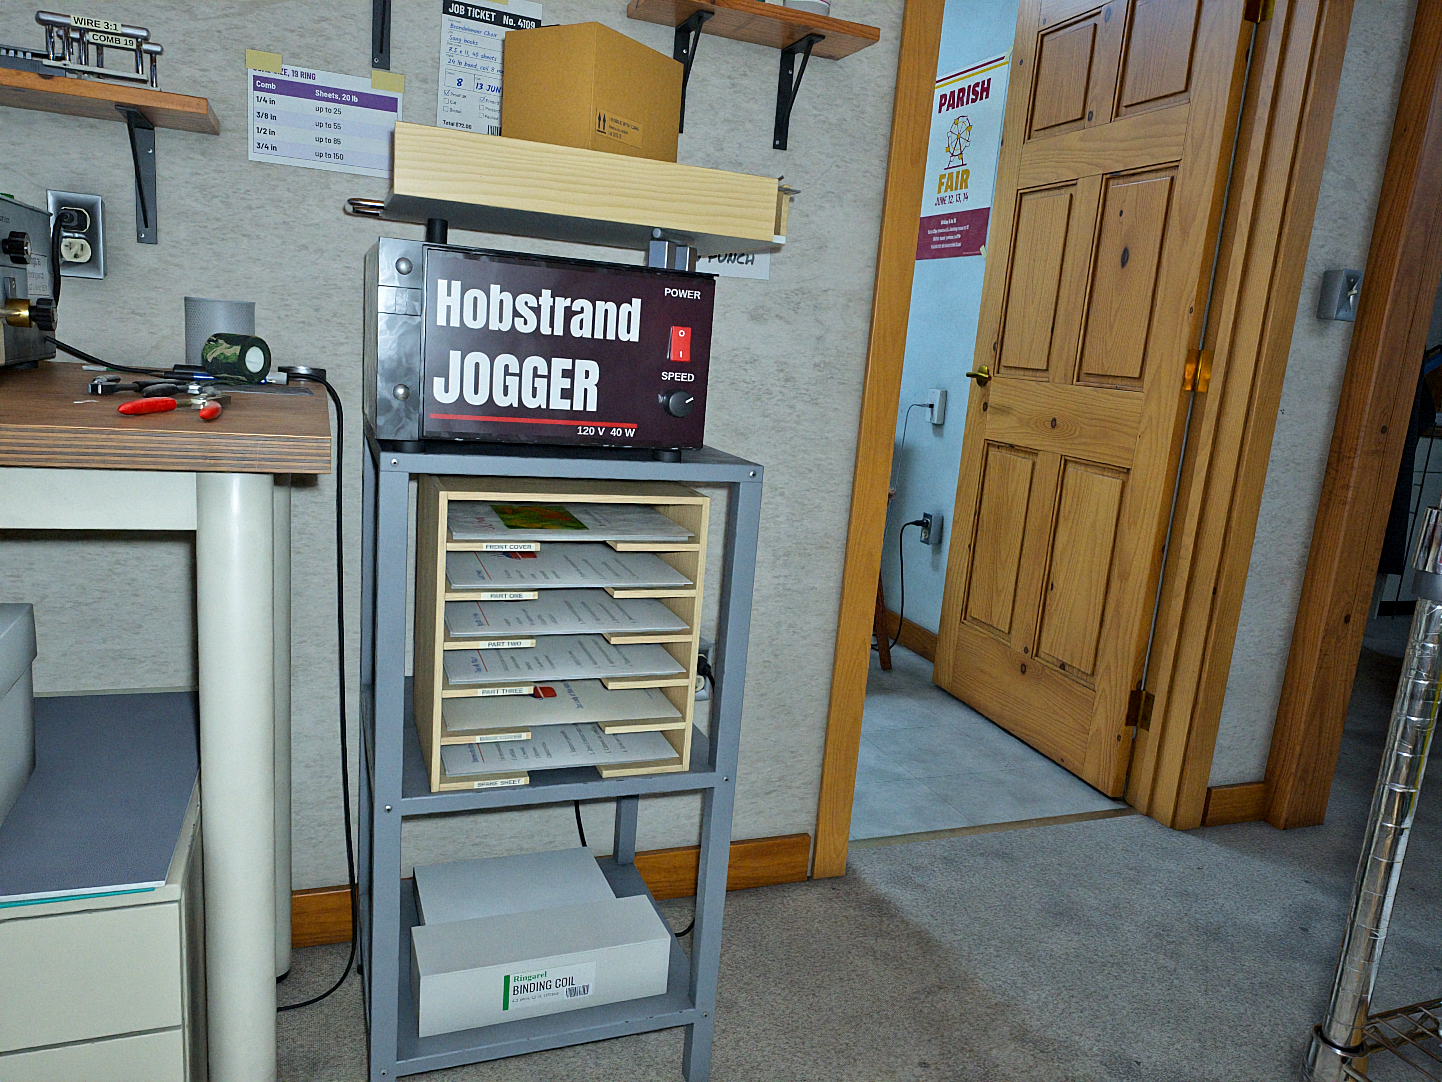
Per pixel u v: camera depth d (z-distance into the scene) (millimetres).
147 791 985
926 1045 1540
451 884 1536
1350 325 2225
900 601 3709
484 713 1216
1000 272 2922
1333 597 2289
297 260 1447
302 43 1392
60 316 1357
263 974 935
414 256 1016
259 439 790
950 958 1770
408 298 1022
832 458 1828
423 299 1041
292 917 1628
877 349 1796
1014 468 2859
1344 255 2175
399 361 1032
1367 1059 716
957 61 3388
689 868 1881
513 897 1516
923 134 1741
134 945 846
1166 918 1961
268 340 1455
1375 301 2185
